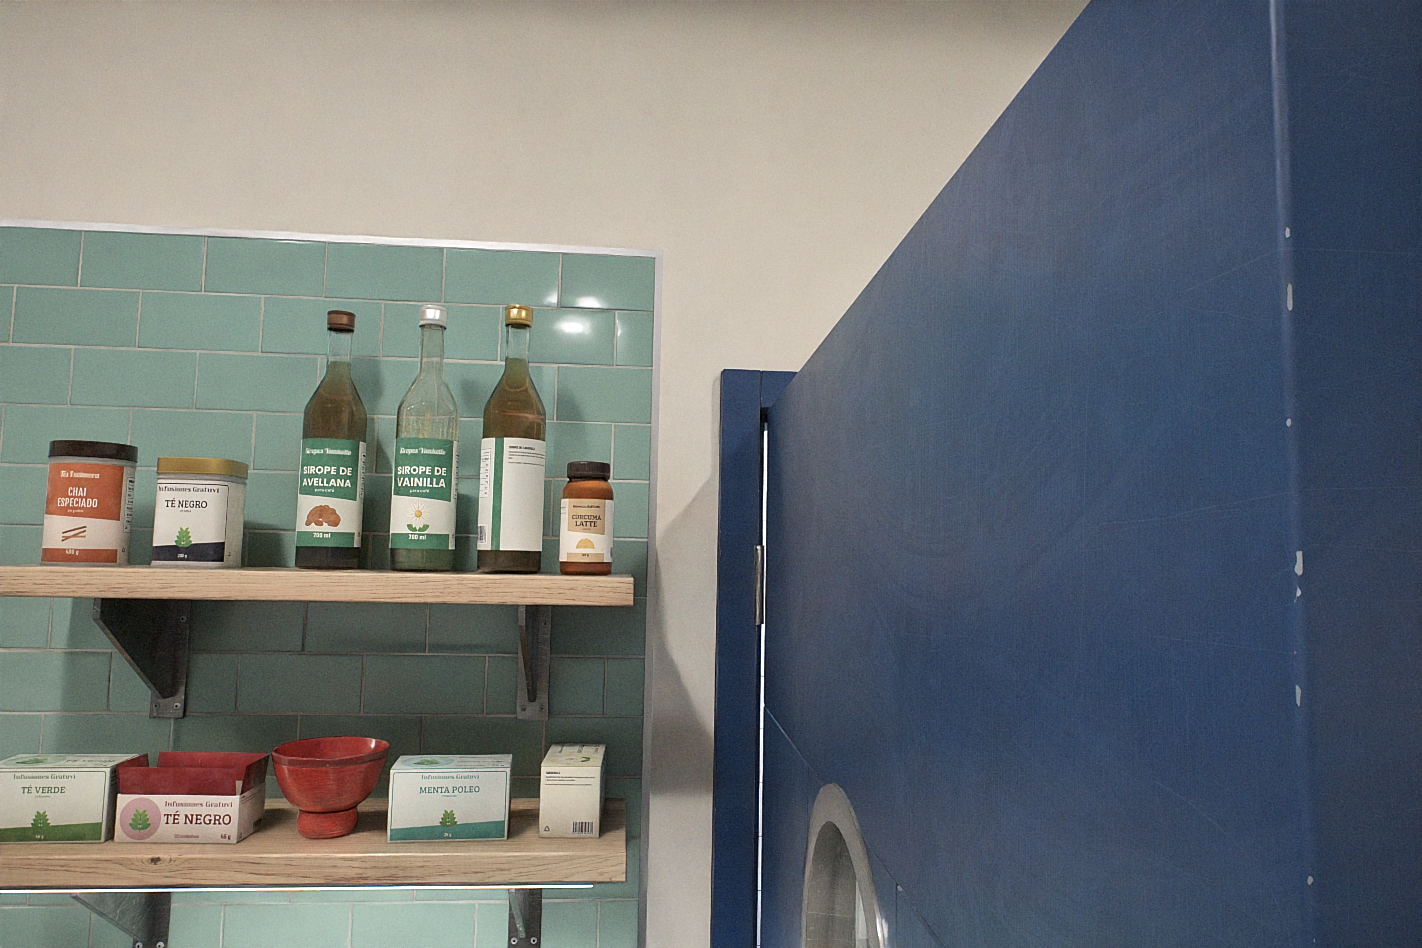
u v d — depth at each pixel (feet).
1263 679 0.713
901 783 1.724
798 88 4.205
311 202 3.971
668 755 3.892
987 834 1.283
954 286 1.486
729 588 3.911
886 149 4.215
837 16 4.253
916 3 4.292
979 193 1.380
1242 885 0.732
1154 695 0.867
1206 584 0.790
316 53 4.030
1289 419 0.695
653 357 4.038
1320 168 0.710
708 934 3.841
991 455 1.304
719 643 3.887
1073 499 1.045
